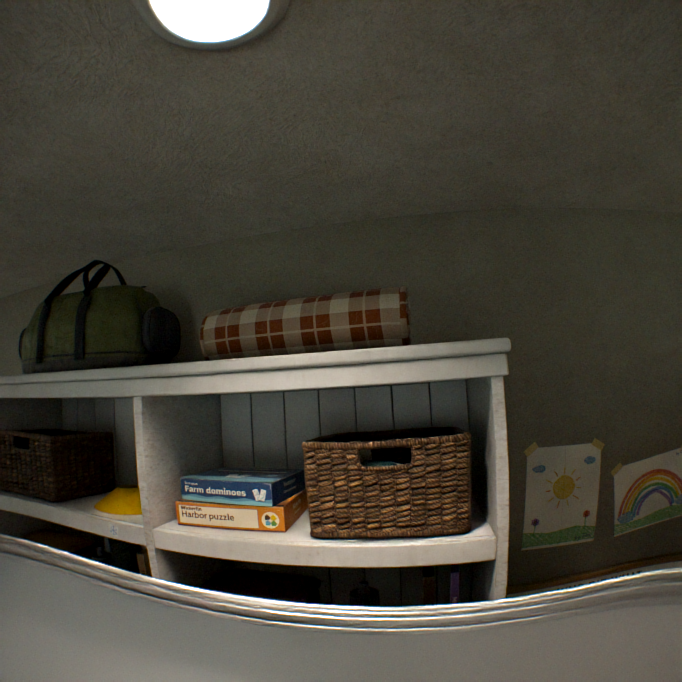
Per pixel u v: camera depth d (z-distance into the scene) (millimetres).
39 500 740
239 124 611
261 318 764
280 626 317
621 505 811
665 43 396
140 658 357
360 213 993
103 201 779
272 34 415
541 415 889
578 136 629
